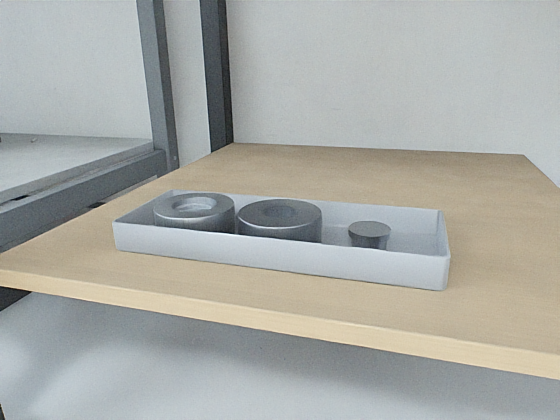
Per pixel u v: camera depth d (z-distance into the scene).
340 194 0.559
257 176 0.650
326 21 0.814
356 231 0.376
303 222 0.375
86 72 1.000
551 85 0.744
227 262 0.371
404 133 0.840
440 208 0.502
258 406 0.479
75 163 0.751
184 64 0.924
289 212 0.417
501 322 0.288
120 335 0.606
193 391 0.502
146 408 0.478
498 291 0.325
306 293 0.327
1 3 1.004
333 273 0.345
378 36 0.797
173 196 0.452
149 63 0.882
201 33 0.891
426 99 0.809
